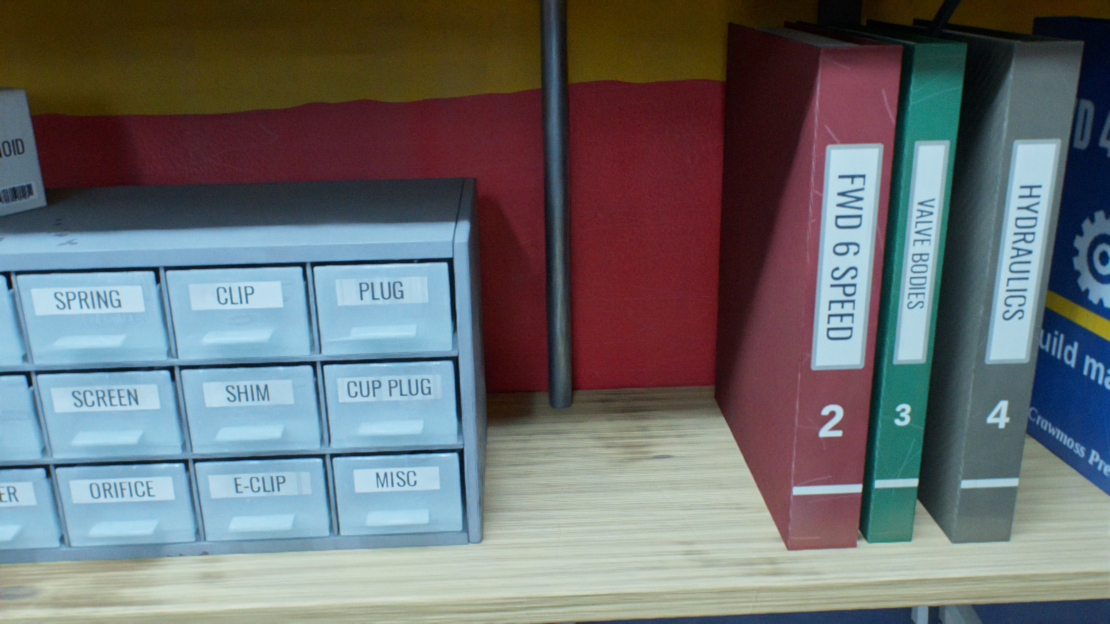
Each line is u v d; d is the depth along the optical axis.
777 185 0.562
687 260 0.759
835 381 0.533
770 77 0.570
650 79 0.714
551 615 0.537
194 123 0.709
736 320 0.678
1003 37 0.557
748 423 0.652
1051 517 0.595
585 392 0.779
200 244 0.519
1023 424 0.547
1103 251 0.607
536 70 0.708
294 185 0.654
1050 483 0.633
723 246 0.713
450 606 0.532
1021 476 0.642
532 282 0.759
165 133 0.710
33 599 0.535
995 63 0.500
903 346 0.533
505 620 0.536
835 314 0.520
